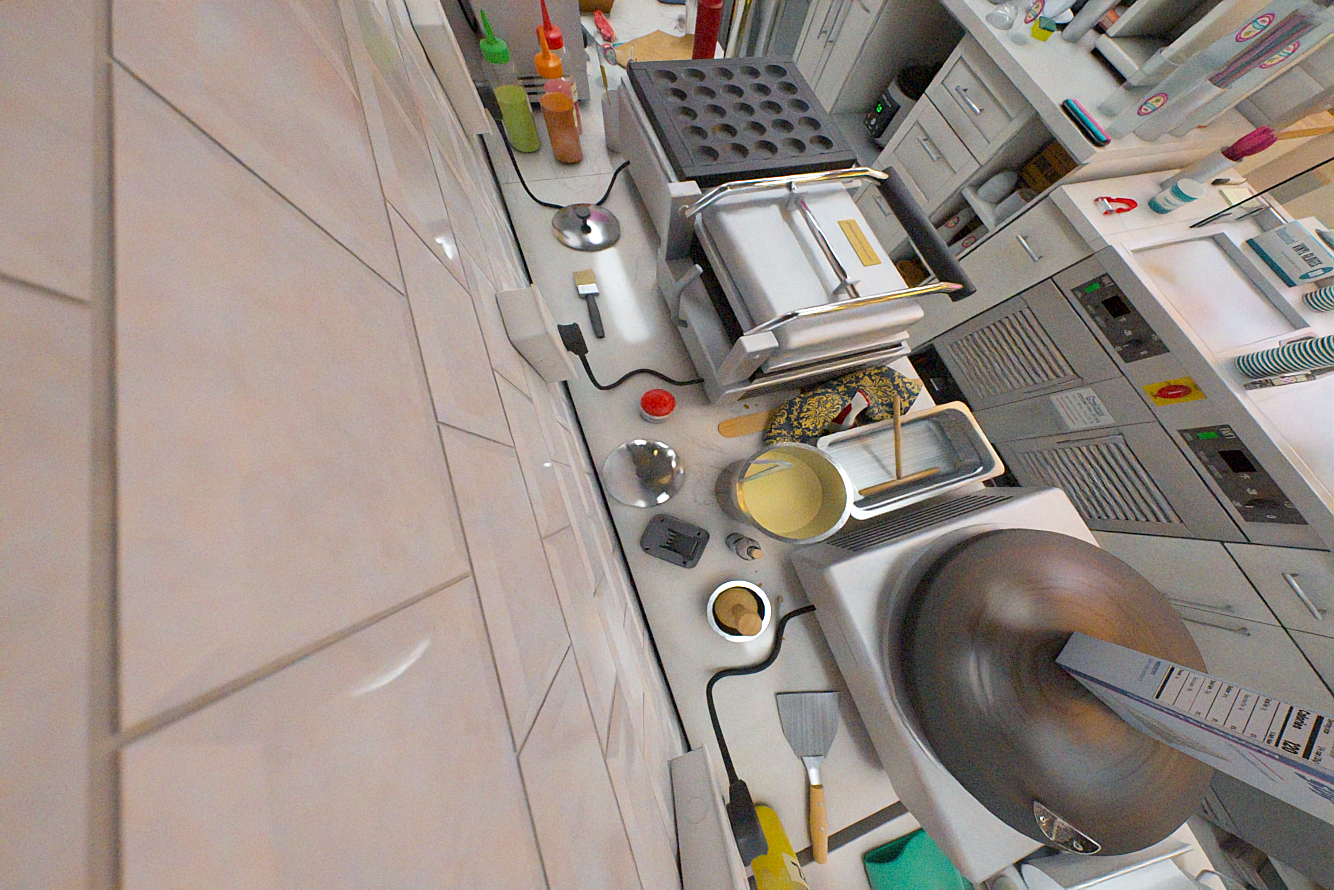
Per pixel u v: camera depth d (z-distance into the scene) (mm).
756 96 520
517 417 217
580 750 136
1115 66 960
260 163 83
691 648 456
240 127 79
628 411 537
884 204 1467
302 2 133
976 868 319
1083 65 973
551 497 228
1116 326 944
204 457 51
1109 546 1130
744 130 508
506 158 649
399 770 62
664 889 172
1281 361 763
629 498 492
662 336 581
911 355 1731
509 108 580
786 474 440
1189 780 324
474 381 167
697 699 440
